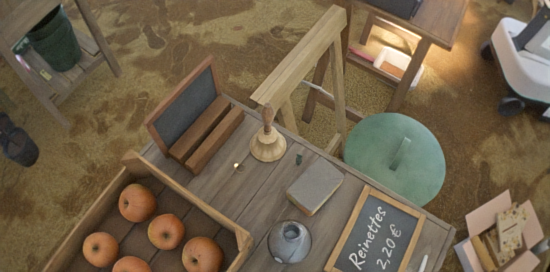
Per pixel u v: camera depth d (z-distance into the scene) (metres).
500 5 2.234
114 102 1.734
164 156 0.699
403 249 0.608
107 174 1.517
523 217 1.159
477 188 1.455
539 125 1.637
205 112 0.733
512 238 1.106
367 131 1.079
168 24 2.042
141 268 0.544
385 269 0.590
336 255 0.605
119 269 0.531
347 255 0.607
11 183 1.477
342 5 1.164
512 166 1.507
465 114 1.676
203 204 0.563
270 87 0.844
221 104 0.743
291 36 1.963
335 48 1.039
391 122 1.095
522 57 1.412
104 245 0.558
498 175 1.485
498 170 1.499
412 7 0.894
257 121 0.769
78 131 1.642
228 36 1.969
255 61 1.862
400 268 0.587
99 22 2.092
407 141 1.004
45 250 1.307
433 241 0.620
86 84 1.807
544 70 1.376
